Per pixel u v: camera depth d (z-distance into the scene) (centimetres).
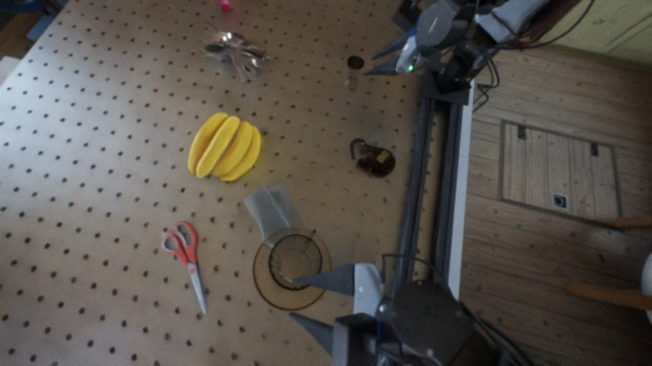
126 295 49.9
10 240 52.6
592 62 178.8
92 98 63.7
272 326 48.8
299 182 58.0
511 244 137.7
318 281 33.3
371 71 54.0
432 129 63.1
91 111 62.6
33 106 62.6
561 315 127.2
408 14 40.7
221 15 73.4
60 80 65.2
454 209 53.8
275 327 48.7
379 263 52.8
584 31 159.6
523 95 168.7
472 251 136.1
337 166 59.5
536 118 163.3
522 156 154.5
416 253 53.6
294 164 59.4
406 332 18.6
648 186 150.2
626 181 150.9
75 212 54.7
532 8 44.2
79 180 57.0
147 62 67.6
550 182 149.6
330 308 50.0
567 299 129.6
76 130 60.9
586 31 159.2
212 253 52.7
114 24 71.4
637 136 160.8
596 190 148.7
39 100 63.2
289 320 49.2
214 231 54.1
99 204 55.4
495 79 172.3
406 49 45.7
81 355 46.6
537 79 173.1
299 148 60.7
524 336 123.9
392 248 53.9
